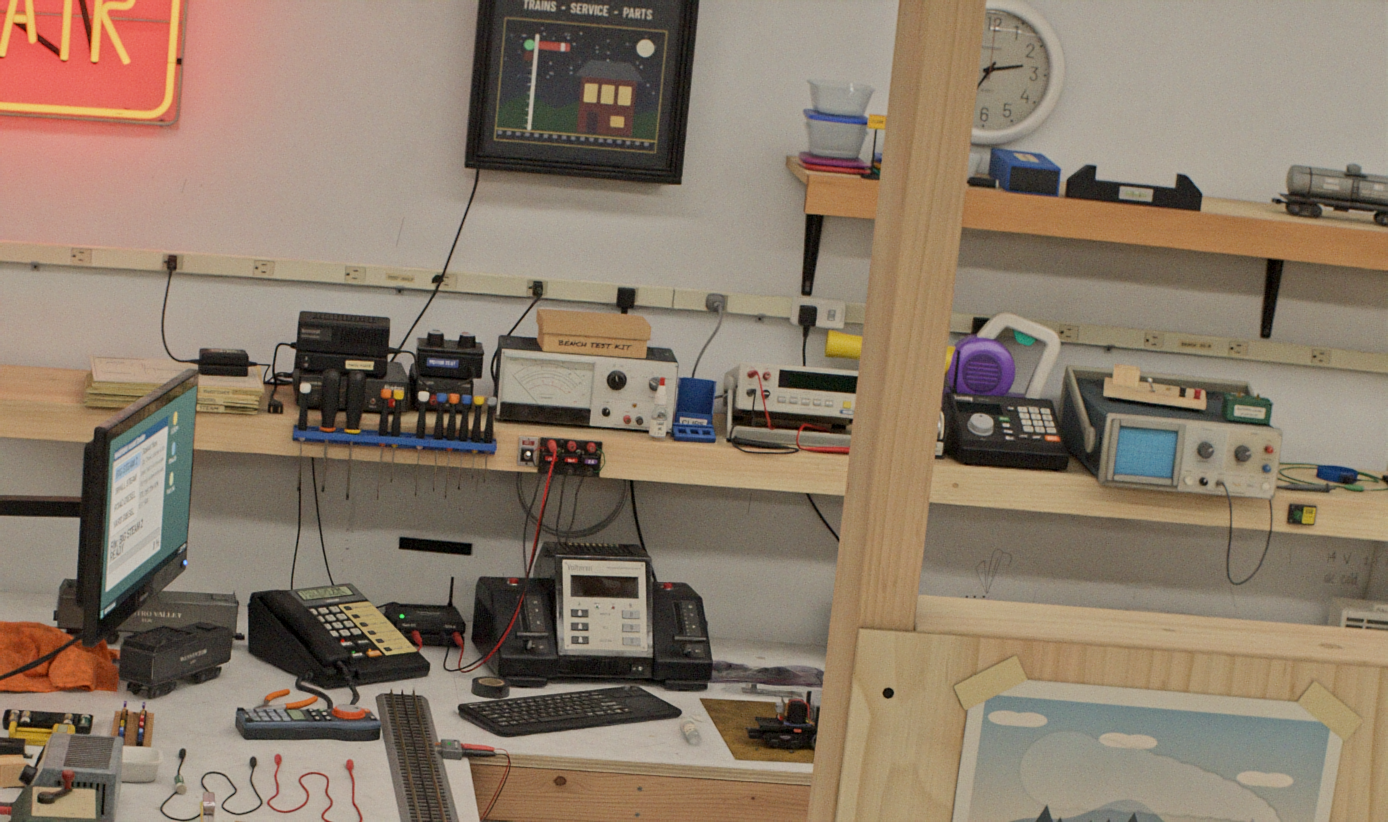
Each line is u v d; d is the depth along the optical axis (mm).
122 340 5760
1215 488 5588
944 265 2087
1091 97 5751
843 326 5798
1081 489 5651
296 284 5753
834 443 5663
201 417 5504
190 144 5665
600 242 5769
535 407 5603
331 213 5720
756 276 5807
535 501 5902
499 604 5617
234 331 5770
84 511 5034
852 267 5815
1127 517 5672
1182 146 5788
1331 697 2186
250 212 5709
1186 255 5849
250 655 5626
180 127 5654
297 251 5735
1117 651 2168
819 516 5920
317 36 5624
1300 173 5651
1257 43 5741
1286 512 5690
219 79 5634
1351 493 5752
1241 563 6032
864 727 2171
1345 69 5765
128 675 5310
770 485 5610
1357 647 2223
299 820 4841
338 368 5572
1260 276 5870
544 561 5684
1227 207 5692
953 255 2086
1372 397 5953
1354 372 5937
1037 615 2219
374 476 5867
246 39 5617
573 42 5595
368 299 5770
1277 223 5585
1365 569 6052
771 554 5963
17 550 5859
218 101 5646
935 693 2167
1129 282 5857
